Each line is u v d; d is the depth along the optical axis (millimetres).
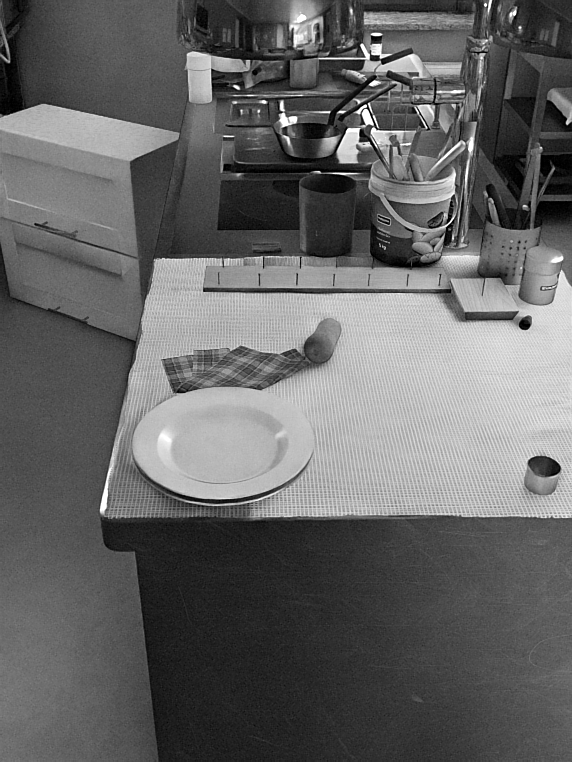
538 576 1474
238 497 1309
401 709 1660
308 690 1621
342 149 2714
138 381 1646
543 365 1705
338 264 2075
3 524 2617
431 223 1996
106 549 2533
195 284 1982
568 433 1520
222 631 1525
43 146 3272
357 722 1678
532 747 1740
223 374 1648
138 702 2101
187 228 2250
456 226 2128
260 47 1116
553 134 4169
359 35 1184
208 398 1533
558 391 1629
